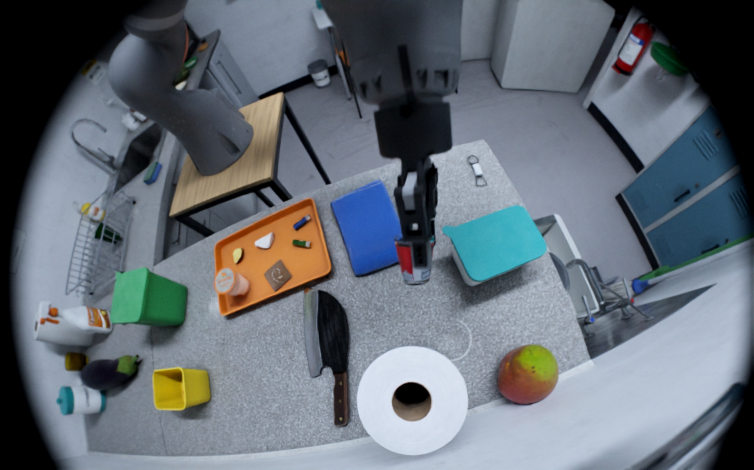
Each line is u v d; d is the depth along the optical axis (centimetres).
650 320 49.9
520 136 163.1
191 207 65.6
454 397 25.2
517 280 49.6
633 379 27.0
